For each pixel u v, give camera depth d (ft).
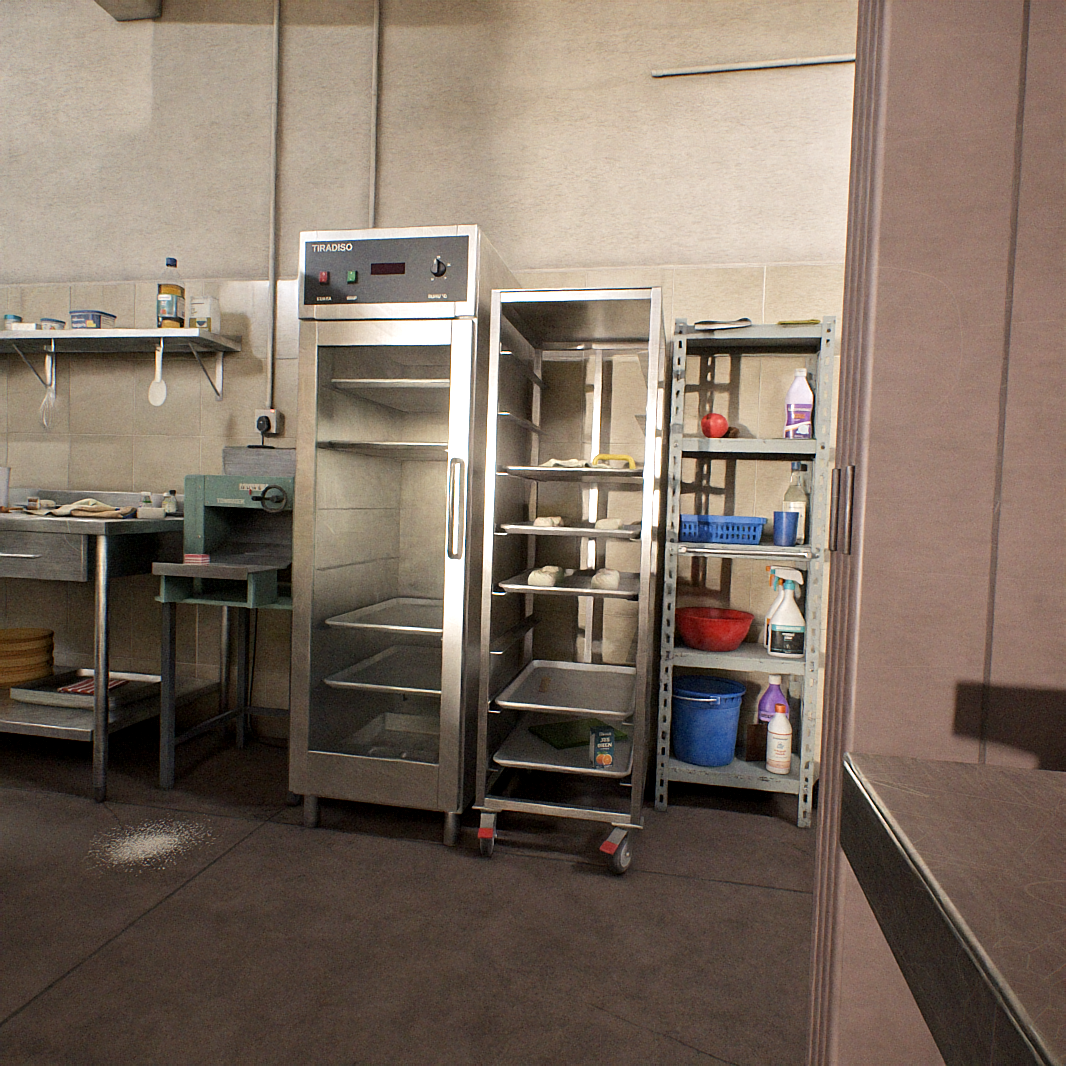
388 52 8.596
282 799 7.302
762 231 7.838
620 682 7.469
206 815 6.883
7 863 5.890
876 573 1.773
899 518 1.759
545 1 8.216
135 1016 4.233
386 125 8.629
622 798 7.617
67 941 4.908
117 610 9.539
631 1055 4.064
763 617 7.944
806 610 7.719
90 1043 4.017
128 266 9.367
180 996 4.413
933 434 1.738
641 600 5.994
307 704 6.496
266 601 6.988
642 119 8.048
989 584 1.723
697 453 7.982
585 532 6.199
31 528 6.982
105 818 6.749
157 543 7.909
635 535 6.171
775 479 7.874
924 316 1.734
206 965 4.709
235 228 9.055
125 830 6.526
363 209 8.718
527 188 8.323
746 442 7.058
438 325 6.148
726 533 7.234
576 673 7.798
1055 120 1.668
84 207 9.467
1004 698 1.726
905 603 1.762
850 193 2.009
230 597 7.416
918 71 1.720
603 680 7.529
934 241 1.725
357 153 8.711
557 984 4.641
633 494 8.178
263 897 5.522
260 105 8.937
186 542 7.676
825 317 6.871
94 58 9.369
